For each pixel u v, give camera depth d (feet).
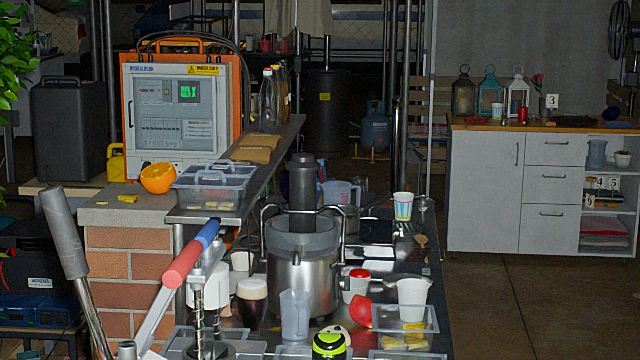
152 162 11.906
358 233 9.503
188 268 4.367
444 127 27.009
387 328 7.564
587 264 18.243
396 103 19.095
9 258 11.760
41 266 11.746
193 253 4.521
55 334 11.401
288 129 10.475
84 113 12.650
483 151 17.680
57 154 12.754
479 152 17.692
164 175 7.849
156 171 7.941
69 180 12.841
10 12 29.889
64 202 3.374
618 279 17.386
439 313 7.900
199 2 29.429
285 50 24.744
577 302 16.176
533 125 17.623
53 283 11.789
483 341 14.459
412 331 7.356
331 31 23.145
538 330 14.916
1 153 28.190
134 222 7.518
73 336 11.385
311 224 7.643
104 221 7.541
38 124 12.658
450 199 17.975
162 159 11.883
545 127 17.421
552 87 27.775
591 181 17.883
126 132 11.839
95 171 13.116
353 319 7.588
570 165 17.590
